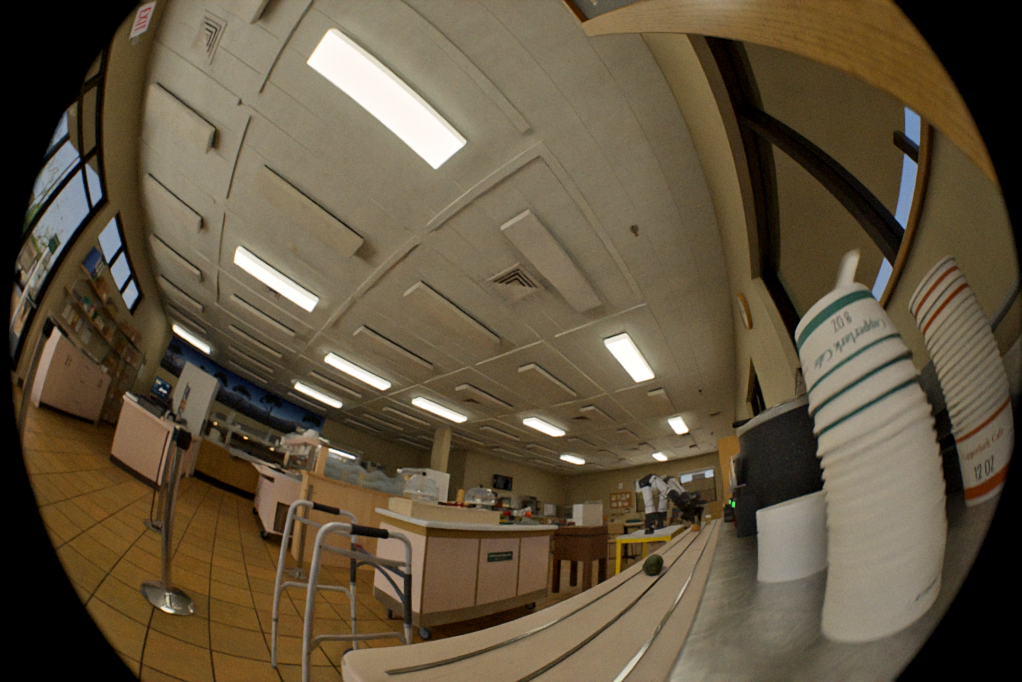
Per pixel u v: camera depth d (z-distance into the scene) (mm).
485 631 257
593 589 468
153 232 1731
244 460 4147
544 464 10398
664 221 2045
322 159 1649
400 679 118
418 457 10536
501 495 9775
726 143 954
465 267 2645
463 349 3880
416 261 2594
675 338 3375
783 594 122
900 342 69
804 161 513
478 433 7428
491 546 1879
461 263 2605
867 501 59
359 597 1617
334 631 930
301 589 1320
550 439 7542
